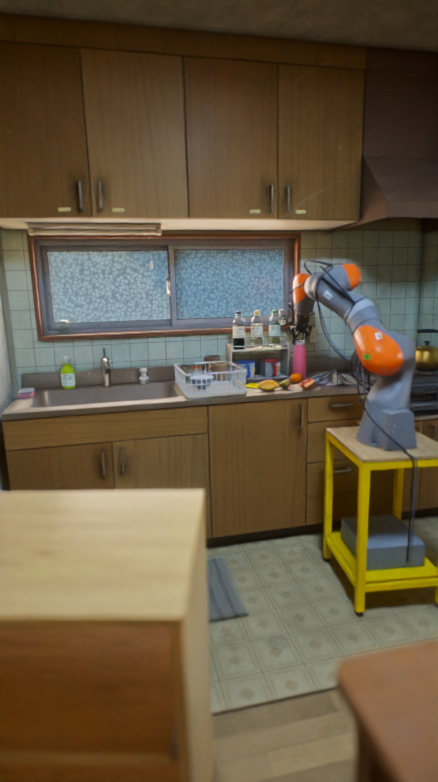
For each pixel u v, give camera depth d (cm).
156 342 263.0
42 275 251.3
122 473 213.6
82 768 98.2
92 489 215.6
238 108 214.1
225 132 214.9
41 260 250.4
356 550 183.8
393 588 186.0
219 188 219.1
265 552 235.3
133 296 265.9
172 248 260.8
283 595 201.5
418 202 217.5
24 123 197.0
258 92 214.6
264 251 273.7
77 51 196.0
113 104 202.8
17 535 94.0
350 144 228.4
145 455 217.9
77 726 79.8
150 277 265.9
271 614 189.8
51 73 195.6
